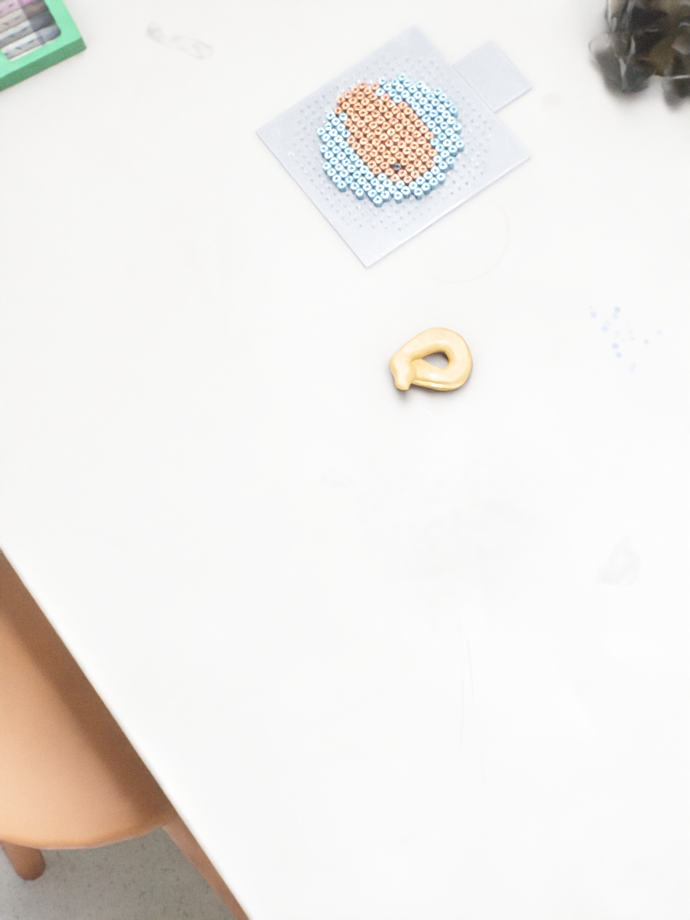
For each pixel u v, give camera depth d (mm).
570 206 1128
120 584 1078
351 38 1186
